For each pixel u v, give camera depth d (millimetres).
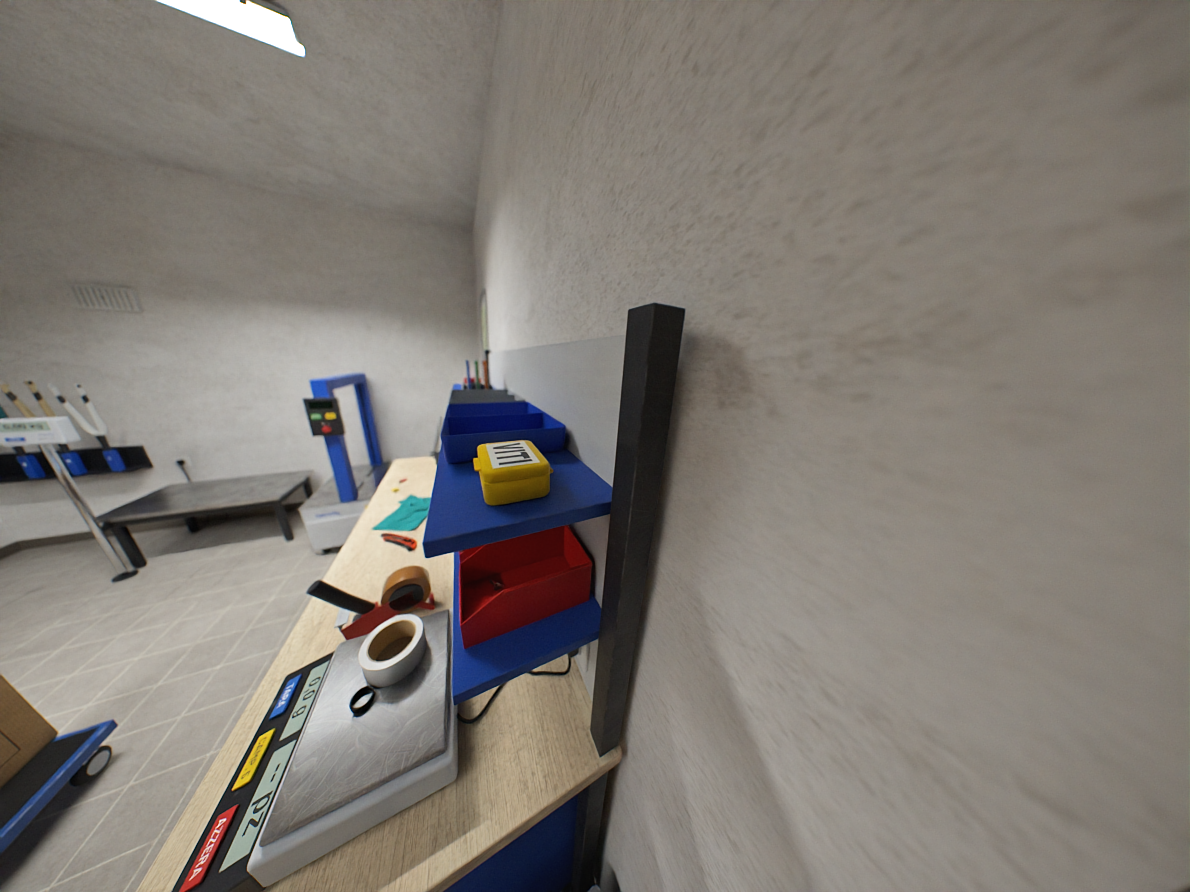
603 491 335
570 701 494
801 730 187
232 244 1847
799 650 185
